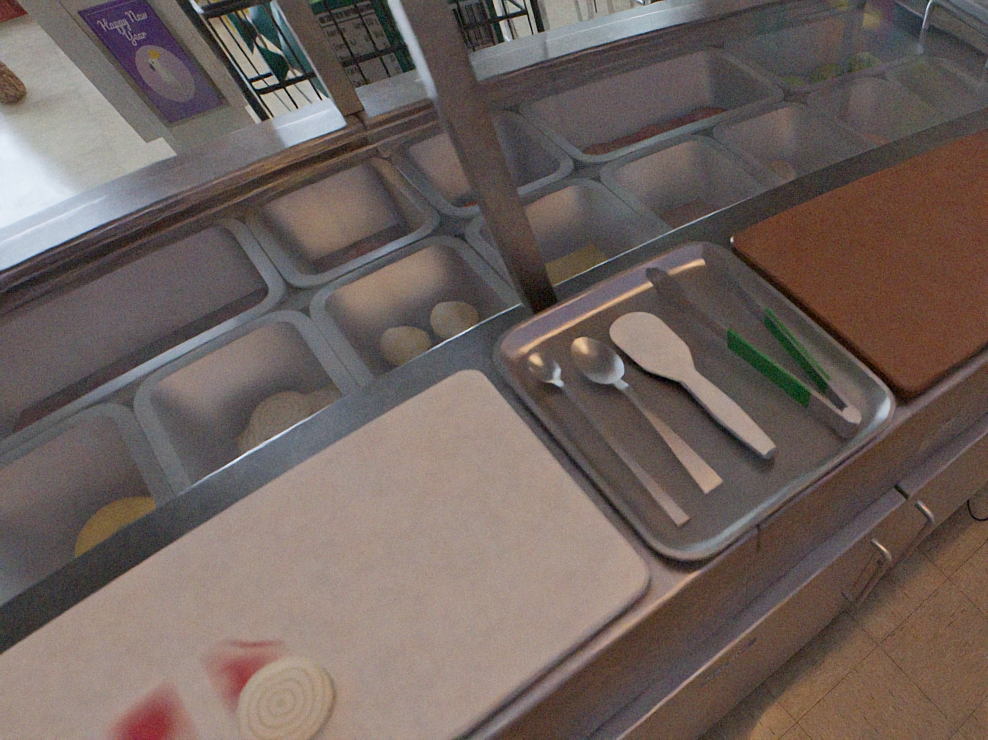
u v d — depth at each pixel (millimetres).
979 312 398
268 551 266
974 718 1159
